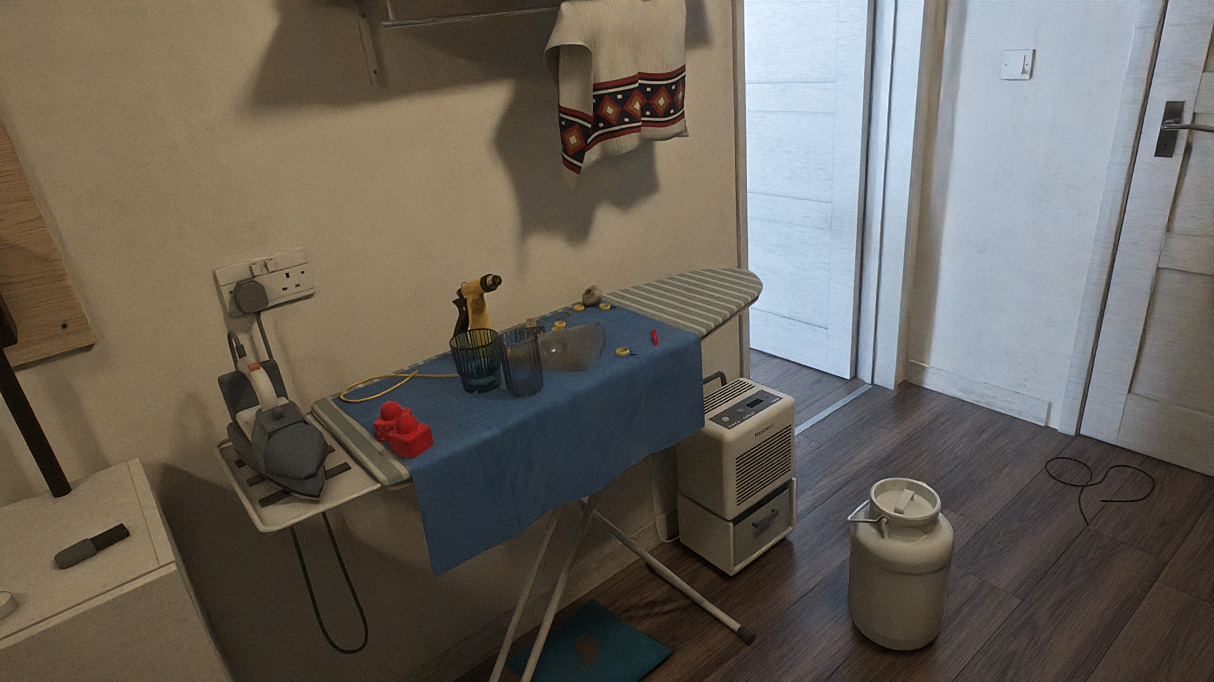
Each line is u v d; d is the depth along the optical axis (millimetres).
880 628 1635
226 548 1305
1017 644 1658
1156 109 1924
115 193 1059
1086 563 1861
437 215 1391
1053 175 2172
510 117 1434
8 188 972
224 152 1134
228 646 1357
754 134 2823
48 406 1077
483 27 1348
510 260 1524
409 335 1422
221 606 1328
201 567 1285
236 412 1123
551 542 1828
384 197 1315
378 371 1400
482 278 1252
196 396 1204
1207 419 2069
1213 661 1566
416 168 1339
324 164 1234
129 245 1087
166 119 1074
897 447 2416
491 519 1132
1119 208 2056
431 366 1335
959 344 2598
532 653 1468
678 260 1845
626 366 1246
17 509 1049
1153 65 1897
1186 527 1941
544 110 1478
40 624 823
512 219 1500
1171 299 2052
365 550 1490
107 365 1111
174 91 1071
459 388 1238
